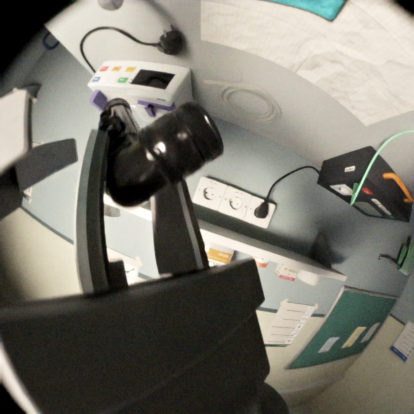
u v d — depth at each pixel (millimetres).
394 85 86
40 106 249
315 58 126
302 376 796
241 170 490
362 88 133
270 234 541
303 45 111
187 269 62
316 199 544
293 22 77
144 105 268
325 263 491
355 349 839
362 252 634
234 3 62
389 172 265
